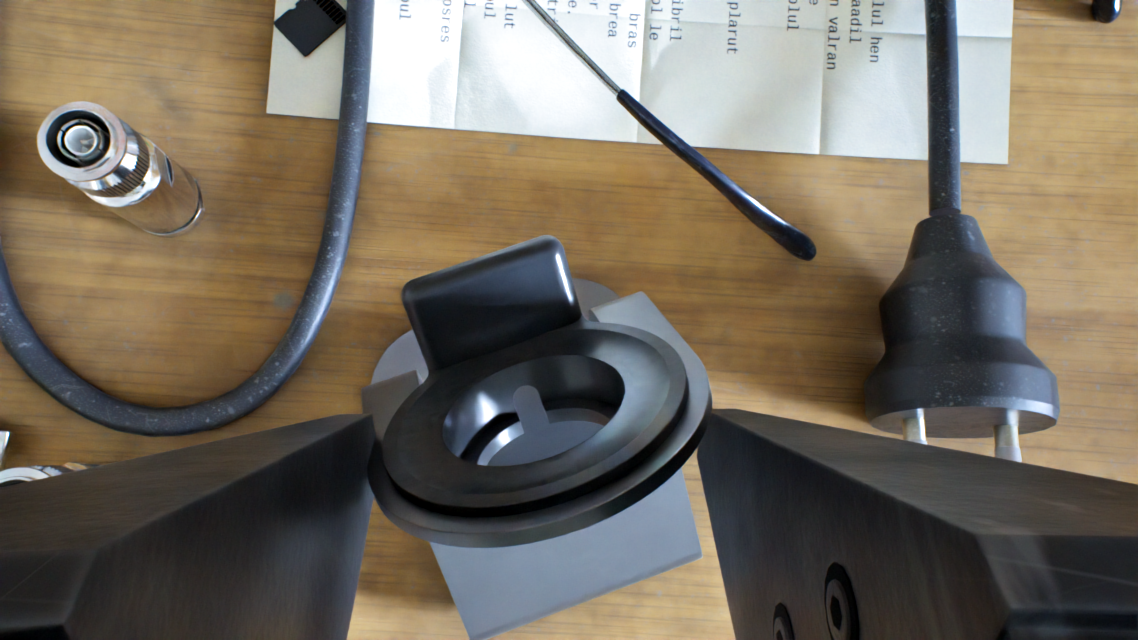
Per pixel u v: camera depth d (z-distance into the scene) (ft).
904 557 0.221
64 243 0.713
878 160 0.745
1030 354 0.630
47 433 0.695
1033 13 0.765
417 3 0.746
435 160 0.732
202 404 0.684
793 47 0.752
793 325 0.726
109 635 0.190
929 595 0.208
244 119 0.731
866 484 0.245
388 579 0.690
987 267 0.651
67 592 0.177
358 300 0.716
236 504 0.264
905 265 0.690
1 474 0.554
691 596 0.696
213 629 0.247
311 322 0.692
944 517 0.203
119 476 0.278
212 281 0.714
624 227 0.731
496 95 0.738
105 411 0.677
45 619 0.173
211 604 0.245
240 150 0.728
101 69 0.732
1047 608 0.174
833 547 0.273
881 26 0.757
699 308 0.725
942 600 0.202
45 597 0.176
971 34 0.758
